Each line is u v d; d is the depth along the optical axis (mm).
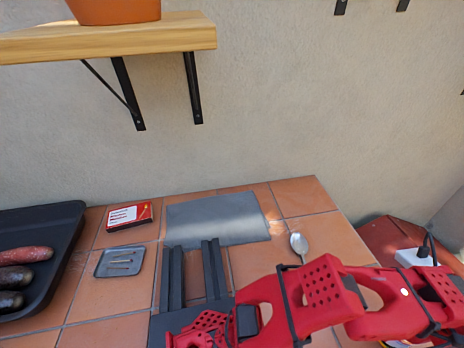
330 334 371
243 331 232
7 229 563
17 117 440
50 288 417
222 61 438
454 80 561
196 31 191
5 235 553
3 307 387
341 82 511
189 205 603
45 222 573
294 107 533
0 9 336
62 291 442
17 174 522
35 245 527
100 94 439
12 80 398
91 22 212
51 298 421
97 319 403
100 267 477
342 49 463
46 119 452
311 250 491
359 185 781
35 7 341
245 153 599
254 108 516
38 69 394
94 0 197
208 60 432
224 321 336
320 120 570
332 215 565
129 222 544
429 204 956
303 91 509
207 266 427
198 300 422
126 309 412
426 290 225
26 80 401
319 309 179
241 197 621
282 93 504
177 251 455
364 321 178
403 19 445
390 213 948
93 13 205
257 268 464
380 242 823
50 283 402
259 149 598
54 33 180
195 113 496
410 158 732
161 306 375
